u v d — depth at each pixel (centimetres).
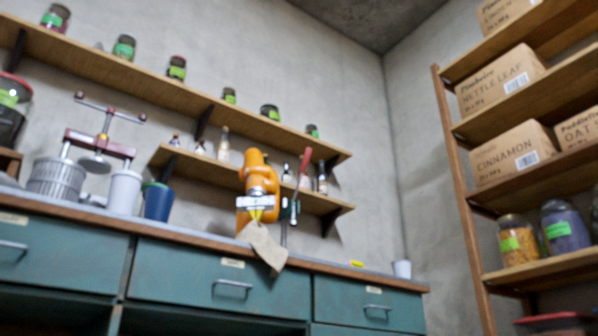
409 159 286.2
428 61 299.3
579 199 186.8
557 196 189.6
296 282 135.6
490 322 163.9
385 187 279.1
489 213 201.3
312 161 245.4
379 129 303.3
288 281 133.9
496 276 167.1
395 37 330.7
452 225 240.5
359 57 328.6
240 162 215.5
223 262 123.1
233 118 208.4
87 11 198.0
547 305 184.7
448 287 230.3
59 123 168.2
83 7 197.6
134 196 121.9
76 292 104.5
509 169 182.7
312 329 131.6
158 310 108.3
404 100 308.9
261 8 280.0
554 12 192.6
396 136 304.5
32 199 97.8
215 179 194.2
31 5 182.1
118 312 102.4
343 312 141.8
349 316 142.7
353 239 241.0
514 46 211.3
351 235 241.3
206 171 187.5
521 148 180.5
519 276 166.5
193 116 206.9
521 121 203.4
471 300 216.3
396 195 282.6
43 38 162.0
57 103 171.1
